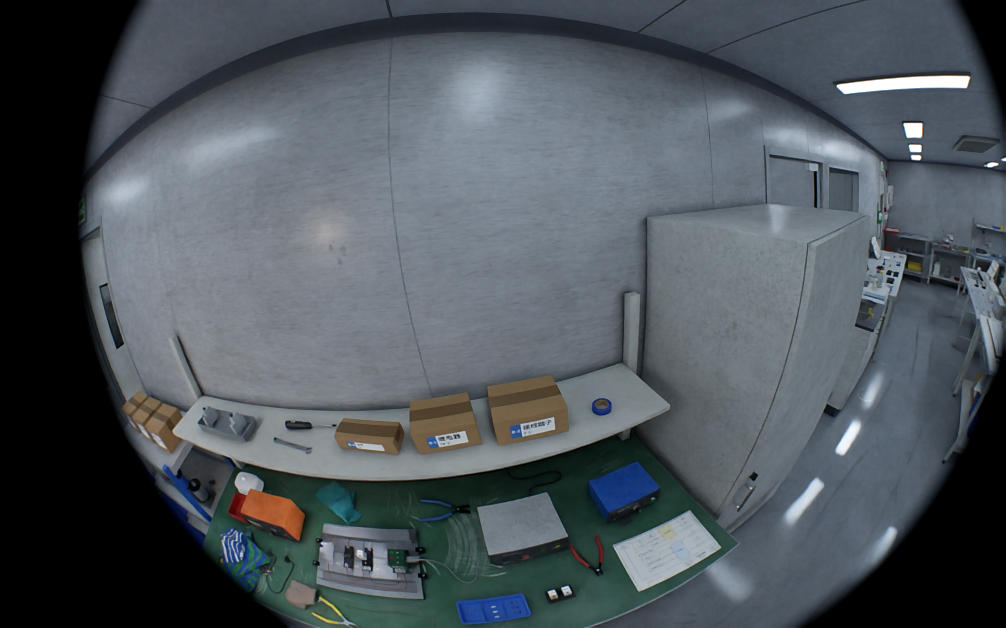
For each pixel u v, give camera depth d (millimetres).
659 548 495
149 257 343
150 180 327
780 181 3353
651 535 556
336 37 590
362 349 734
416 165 739
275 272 619
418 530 578
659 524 594
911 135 1181
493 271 843
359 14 544
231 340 551
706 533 496
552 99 838
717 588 477
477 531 617
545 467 938
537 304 899
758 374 548
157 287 369
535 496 702
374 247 725
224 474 383
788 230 562
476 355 854
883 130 1434
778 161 3331
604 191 927
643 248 1003
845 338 677
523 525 583
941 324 1154
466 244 809
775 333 512
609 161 922
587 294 951
